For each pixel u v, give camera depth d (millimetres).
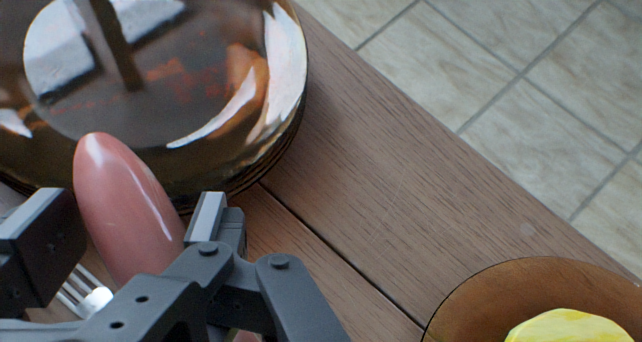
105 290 301
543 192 1292
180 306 101
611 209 1296
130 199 147
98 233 148
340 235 332
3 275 124
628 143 1367
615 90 1420
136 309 95
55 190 151
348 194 343
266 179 340
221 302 125
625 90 1422
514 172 1303
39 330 98
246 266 128
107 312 93
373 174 350
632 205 1306
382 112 367
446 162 359
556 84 1409
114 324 91
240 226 146
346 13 1414
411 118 368
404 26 1420
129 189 148
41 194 148
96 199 146
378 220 339
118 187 147
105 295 299
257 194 335
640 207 1306
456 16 1450
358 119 363
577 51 1451
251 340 156
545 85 1404
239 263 129
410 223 341
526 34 1454
